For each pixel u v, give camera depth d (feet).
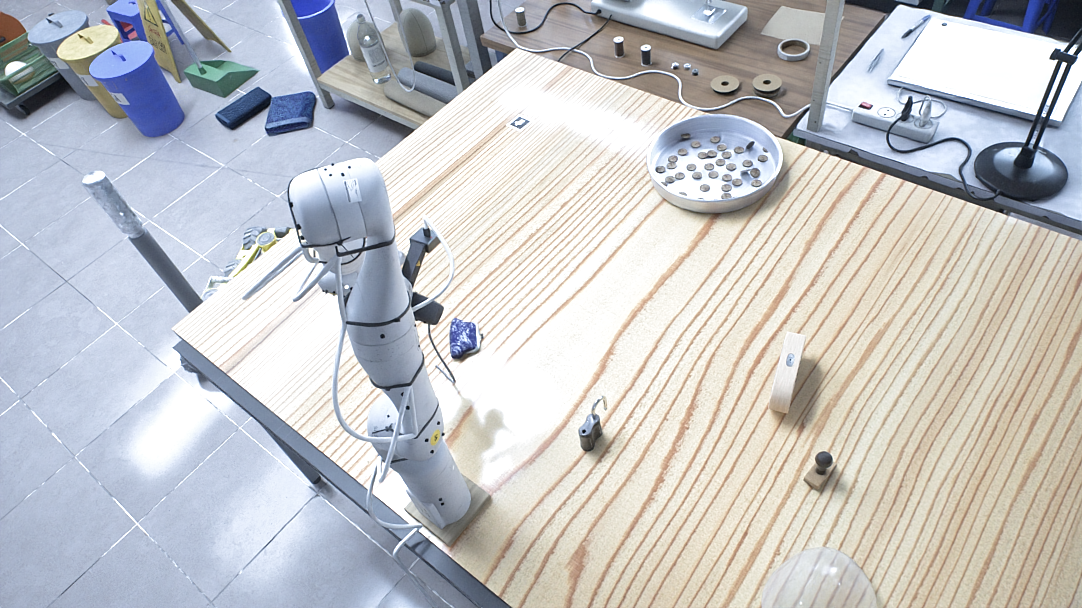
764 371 4.909
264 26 14.263
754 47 7.479
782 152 6.167
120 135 12.647
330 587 7.244
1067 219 5.460
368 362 3.339
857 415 4.623
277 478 8.080
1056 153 5.851
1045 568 3.934
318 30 12.081
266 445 8.361
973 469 4.313
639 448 4.694
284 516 7.787
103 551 7.833
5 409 9.236
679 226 5.817
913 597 3.938
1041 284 5.022
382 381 3.413
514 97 7.160
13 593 7.681
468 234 6.093
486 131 6.896
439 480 4.116
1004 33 6.852
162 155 12.112
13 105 13.124
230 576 7.461
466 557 4.416
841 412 4.651
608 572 4.244
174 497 8.115
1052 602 3.830
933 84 6.448
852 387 4.747
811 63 7.191
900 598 3.944
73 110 13.359
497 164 6.585
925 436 4.477
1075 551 3.965
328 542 7.536
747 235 5.661
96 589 7.578
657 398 4.898
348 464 4.920
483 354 5.320
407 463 4.011
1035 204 5.566
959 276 5.156
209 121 12.527
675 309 5.326
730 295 5.333
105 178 6.927
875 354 4.871
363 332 3.217
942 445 4.427
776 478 4.446
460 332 5.359
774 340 5.047
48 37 12.518
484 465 4.774
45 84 13.385
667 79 7.356
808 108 6.871
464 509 4.499
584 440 4.632
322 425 5.140
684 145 6.383
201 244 10.624
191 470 8.298
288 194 2.874
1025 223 5.358
